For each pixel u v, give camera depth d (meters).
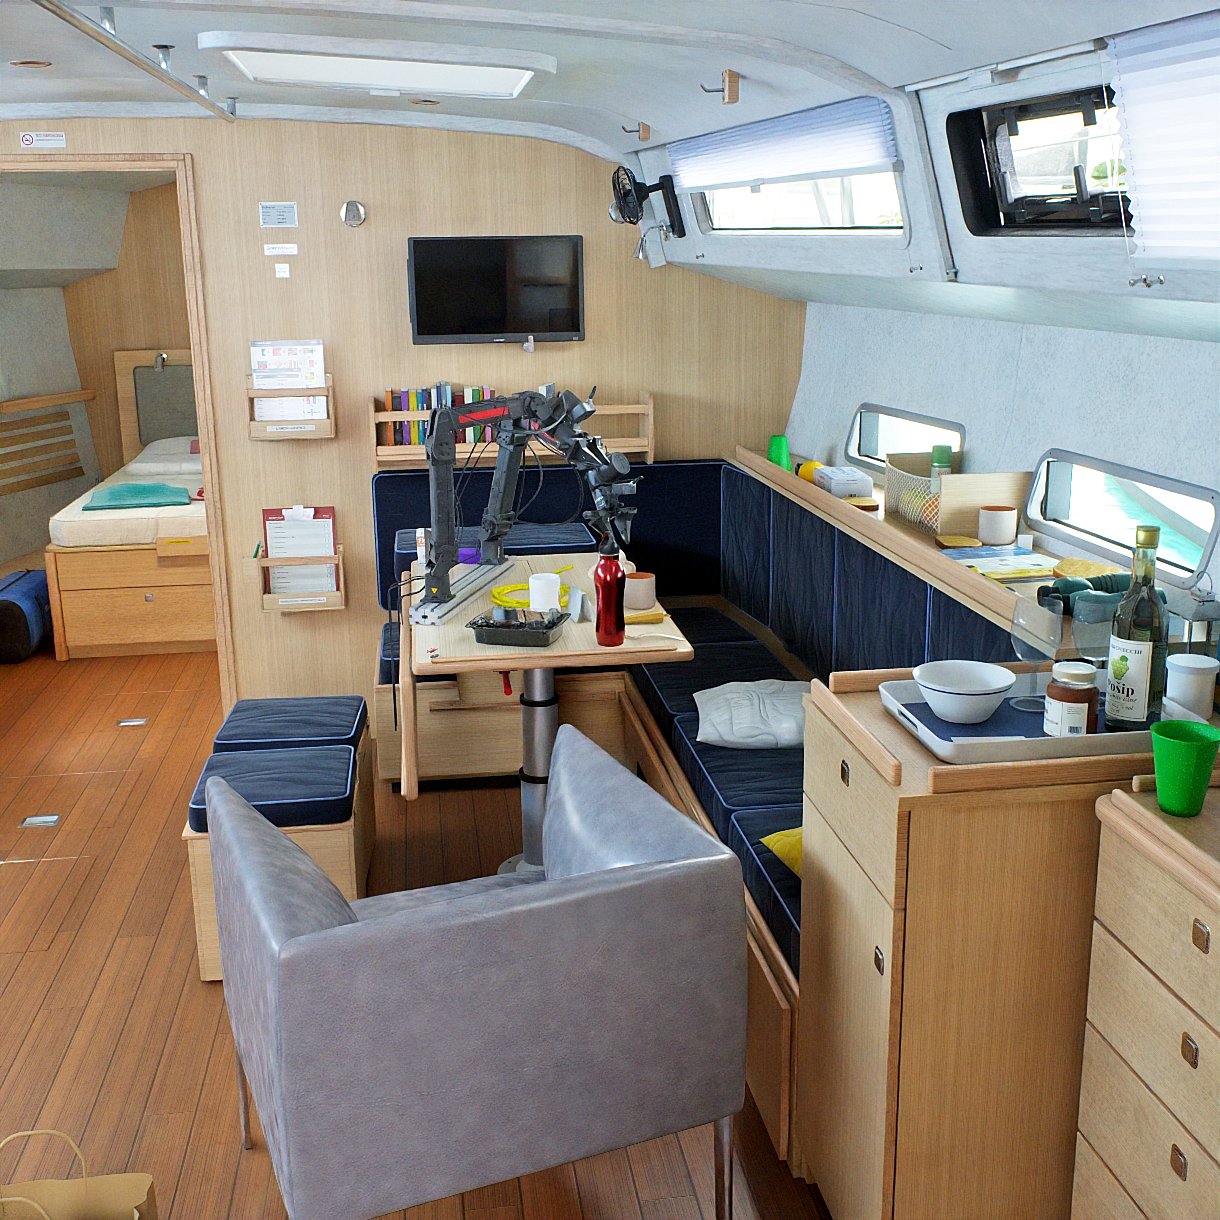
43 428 7.209
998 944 1.857
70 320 7.461
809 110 2.831
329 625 4.609
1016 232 2.224
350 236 4.323
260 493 4.474
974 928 1.846
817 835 2.170
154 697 5.217
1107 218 1.989
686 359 4.562
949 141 2.322
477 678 3.732
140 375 7.398
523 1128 1.958
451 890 2.453
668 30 2.293
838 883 2.069
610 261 4.452
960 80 2.224
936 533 3.211
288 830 3.049
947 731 1.997
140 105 4.086
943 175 2.386
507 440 3.604
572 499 4.538
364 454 4.490
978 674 2.099
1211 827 1.662
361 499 4.524
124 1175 1.995
